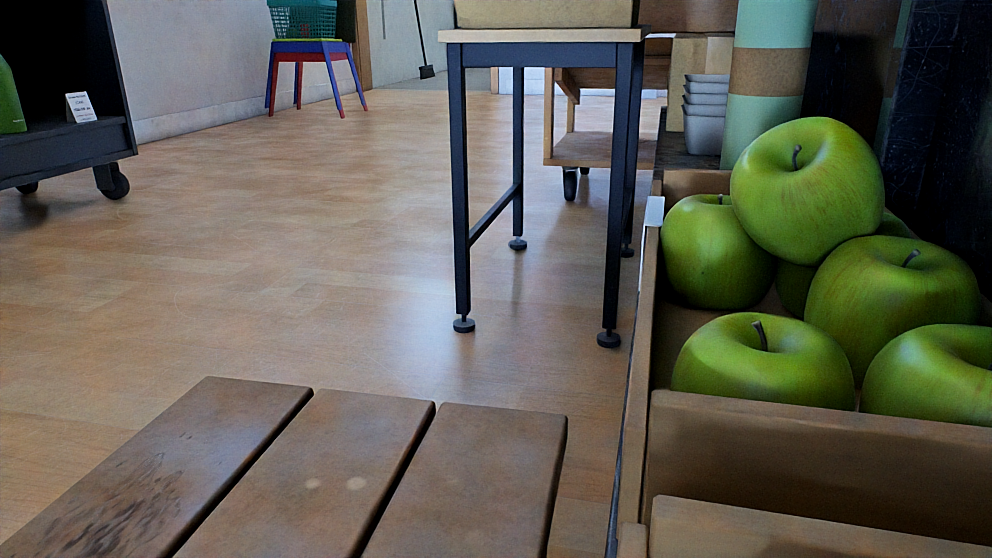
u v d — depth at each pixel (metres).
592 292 1.117
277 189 1.822
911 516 0.215
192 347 0.946
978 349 0.247
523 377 0.856
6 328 1.012
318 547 0.302
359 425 0.392
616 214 0.865
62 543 0.306
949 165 0.502
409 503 0.328
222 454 0.367
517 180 1.280
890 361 0.246
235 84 3.048
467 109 3.363
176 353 0.929
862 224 0.342
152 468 0.357
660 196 0.525
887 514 0.217
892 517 0.217
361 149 2.366
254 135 2.681
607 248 0.884
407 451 0.370
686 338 0.389
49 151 1.505
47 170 1.491
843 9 0.851
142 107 2.517
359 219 1.540
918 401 0.229
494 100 3.714
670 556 0.176
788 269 0.406
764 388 0.238
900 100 0.536
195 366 0.894
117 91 1.675
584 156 1.603
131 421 0.773
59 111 1.740
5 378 0.870
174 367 0.892
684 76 0.979
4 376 0.875
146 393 0.830
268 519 0.319
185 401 0.419
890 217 0.393
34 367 0.896
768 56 0.708
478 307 1.065
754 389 0.239
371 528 0.320
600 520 0.612
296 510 0.325
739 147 0.755
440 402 0.803
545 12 0.801
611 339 0.930
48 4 1.635
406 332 0.983
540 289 1.132
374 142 2.497
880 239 0.339
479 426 0.390
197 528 0.322
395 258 1.287
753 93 0.728
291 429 0.389
